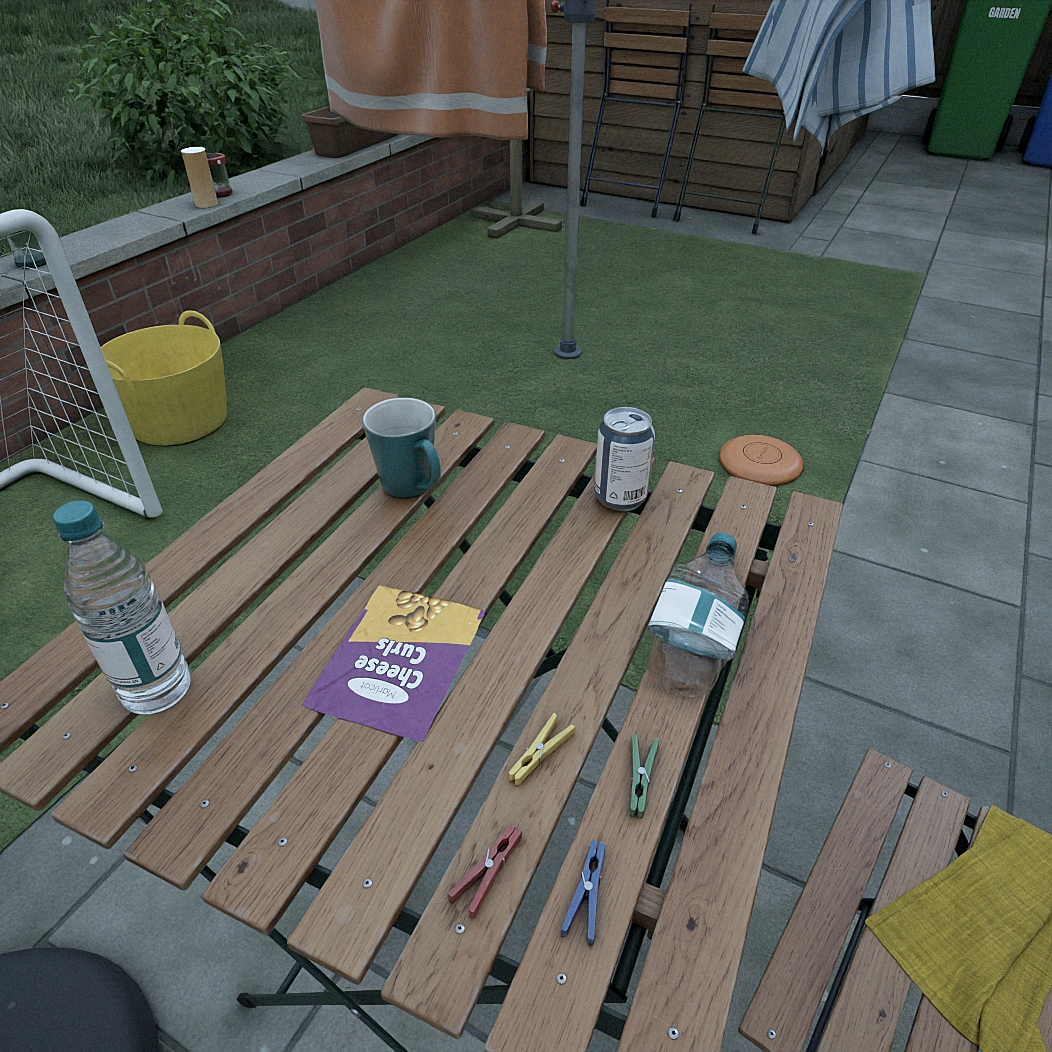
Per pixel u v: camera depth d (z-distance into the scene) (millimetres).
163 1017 1159
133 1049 1080
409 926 599
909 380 2648
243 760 673
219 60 3075
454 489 977
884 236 3739
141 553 1974
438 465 902
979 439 2362
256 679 746
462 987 534
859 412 2483
